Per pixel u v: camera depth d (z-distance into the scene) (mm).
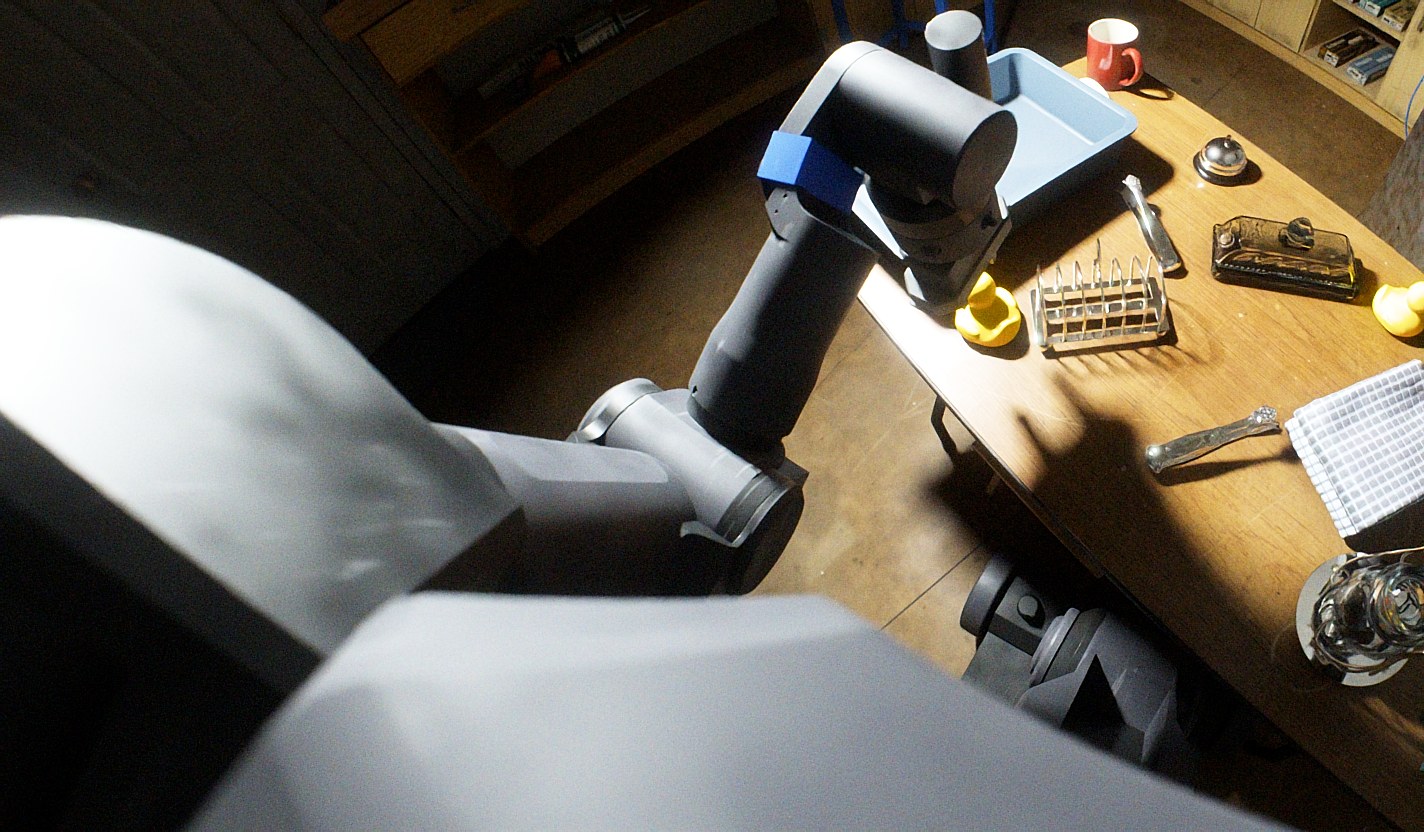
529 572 115
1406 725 514
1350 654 531
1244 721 965
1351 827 1034
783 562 1144
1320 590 561
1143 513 592
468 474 85
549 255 1399
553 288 1347
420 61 735
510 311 1278
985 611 1010
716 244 1516
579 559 143
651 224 1517
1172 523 591
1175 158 854
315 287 795
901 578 1179
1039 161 808
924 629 1135
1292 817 1038
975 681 960
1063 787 57
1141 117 892
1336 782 484
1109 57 855
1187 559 575
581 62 1186
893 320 657
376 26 588
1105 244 754
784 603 71
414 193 1003
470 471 87
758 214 1590
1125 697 547
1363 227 842
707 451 269
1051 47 2173
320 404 50
